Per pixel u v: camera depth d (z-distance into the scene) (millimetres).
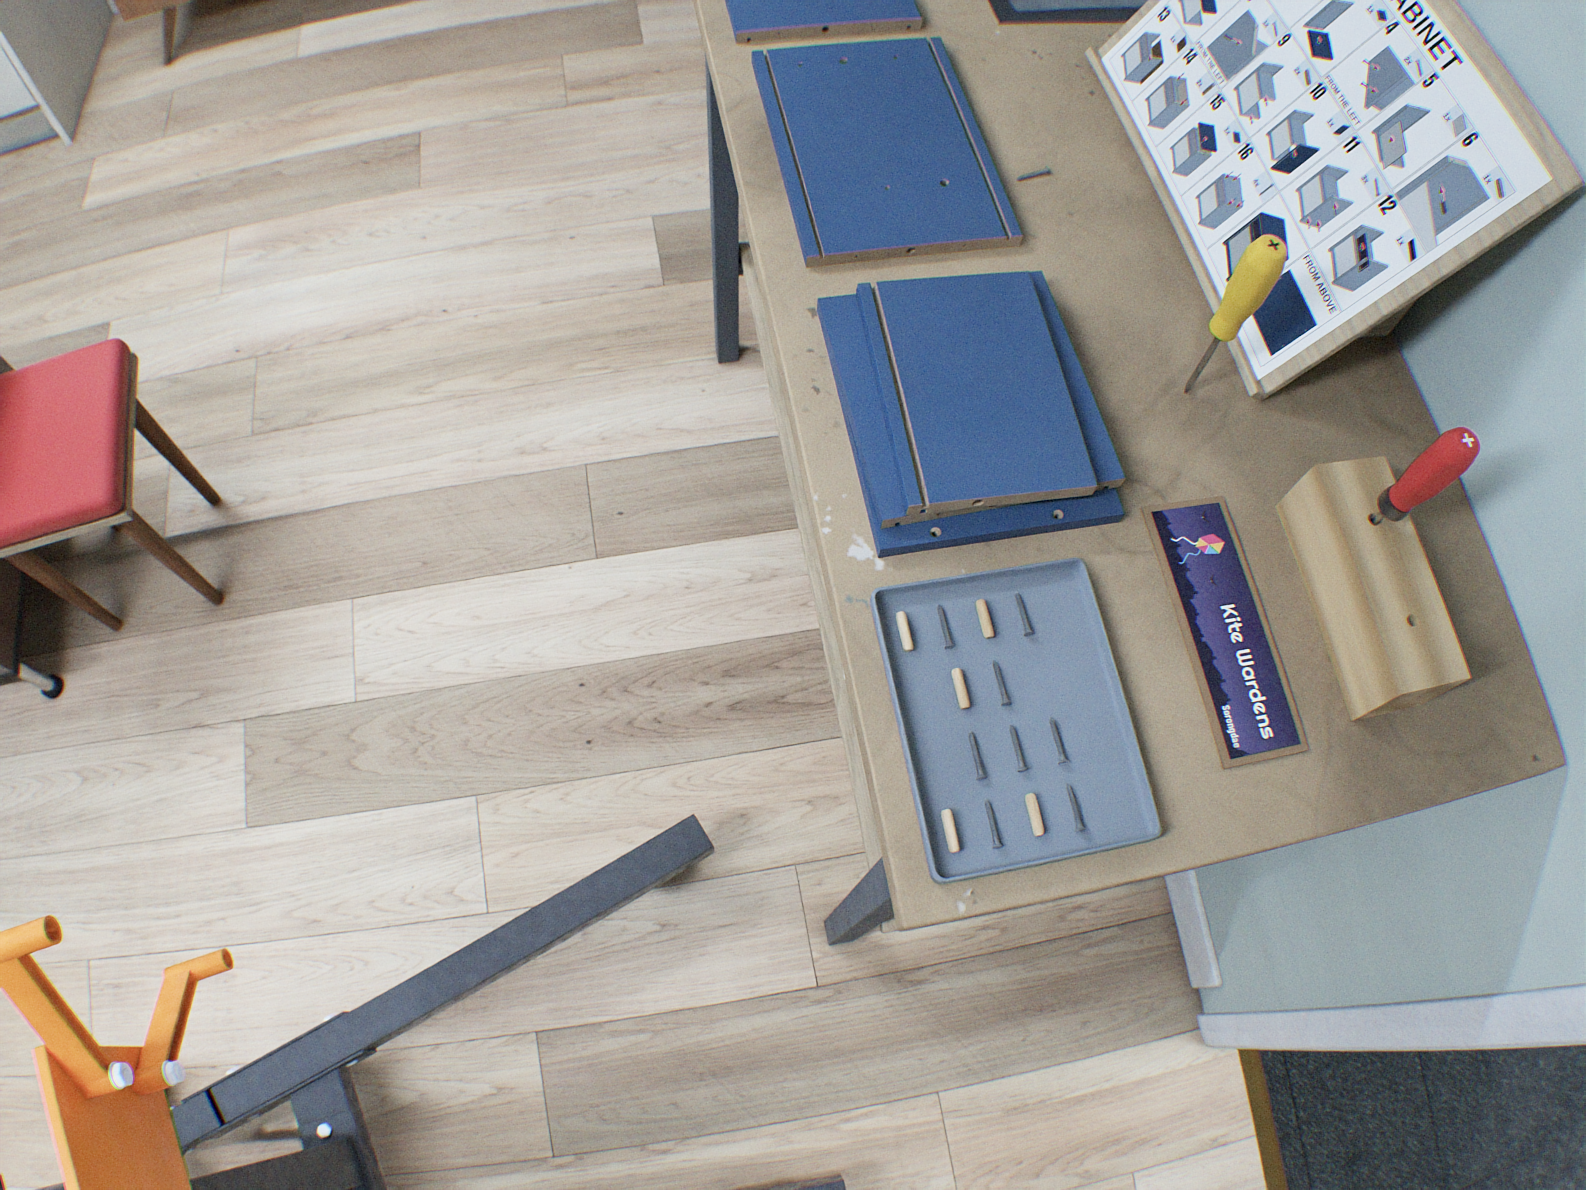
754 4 996
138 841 1585
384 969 1524
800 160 911
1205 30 865
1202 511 798
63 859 1569
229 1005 1496
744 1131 1447
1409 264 709
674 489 1819
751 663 1706
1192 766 727
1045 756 727
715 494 1816
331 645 1711
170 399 1892
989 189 909
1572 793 728
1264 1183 1406
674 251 2012
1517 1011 790
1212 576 778
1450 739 734
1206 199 875
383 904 1559
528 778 1634
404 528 1790
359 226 2044
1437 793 719
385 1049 1481
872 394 801
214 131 2168
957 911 691
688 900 1569
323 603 1740
